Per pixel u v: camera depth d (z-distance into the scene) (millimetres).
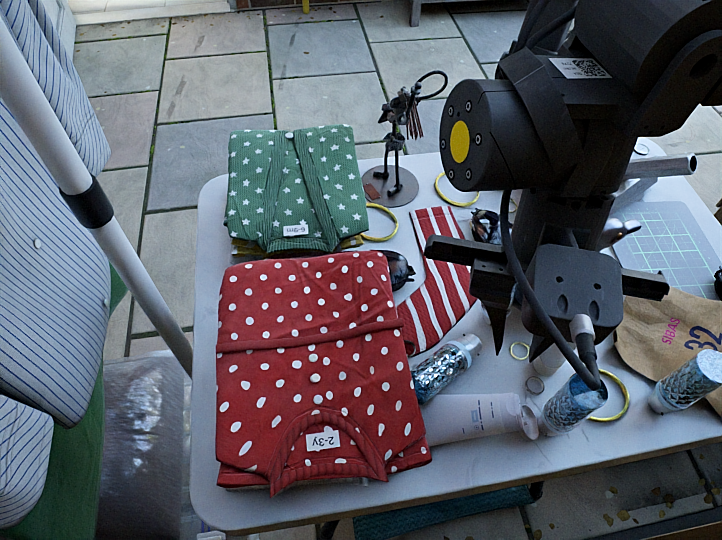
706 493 1082
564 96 238
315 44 2175
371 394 394
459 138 270
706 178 1706
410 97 527
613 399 473
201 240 583
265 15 2335
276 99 1925
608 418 456
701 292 546
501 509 1064
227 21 2291
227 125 1826
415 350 494
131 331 1311
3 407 354
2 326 365
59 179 366
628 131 241
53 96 498
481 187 262
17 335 383
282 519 407
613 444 447
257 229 507
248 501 414
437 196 633
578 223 293
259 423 381
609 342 511
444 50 2165
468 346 476
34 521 497
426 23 2308
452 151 280
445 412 436
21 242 435
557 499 1075
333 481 420
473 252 351
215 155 1726
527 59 251
